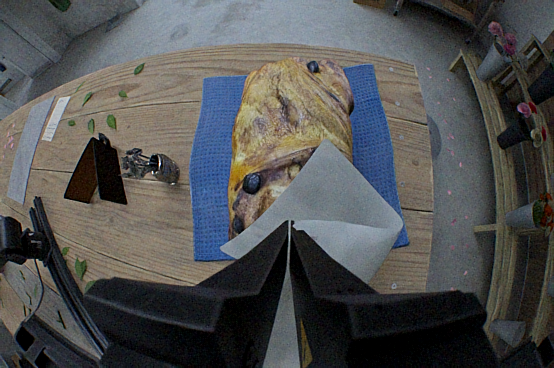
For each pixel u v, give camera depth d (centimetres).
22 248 24.0
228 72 34.7
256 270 6.0
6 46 104.6
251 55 34.8
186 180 32.2
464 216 103.9
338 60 32.6
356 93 31.0
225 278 5.6
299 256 6.9
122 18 185.1
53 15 139.3
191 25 157.7
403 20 133.5
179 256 30.4
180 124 34.0
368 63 31.9
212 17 156.2
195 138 32.9
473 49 120.4
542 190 74.5
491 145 84.5
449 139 112.7
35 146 41.6
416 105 29.6
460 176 108.2
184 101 34.9
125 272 31.1
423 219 26.8
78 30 194.6
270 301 6.5
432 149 84.0
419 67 123.9
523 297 77.5
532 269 75.8
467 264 98.4
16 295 35.5
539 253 71.1
